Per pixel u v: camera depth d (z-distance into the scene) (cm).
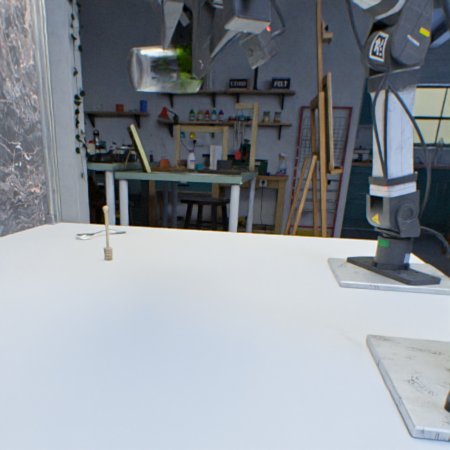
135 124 518.5
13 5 112.0
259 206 524.7
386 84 70.9
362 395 43.4
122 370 46.8
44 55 123.2
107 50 496.0
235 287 78.1
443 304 72.4
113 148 281.7
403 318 65.3
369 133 656.8
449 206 620.2
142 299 69.9
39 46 123.1
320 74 258.5
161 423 37.8
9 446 34.2
